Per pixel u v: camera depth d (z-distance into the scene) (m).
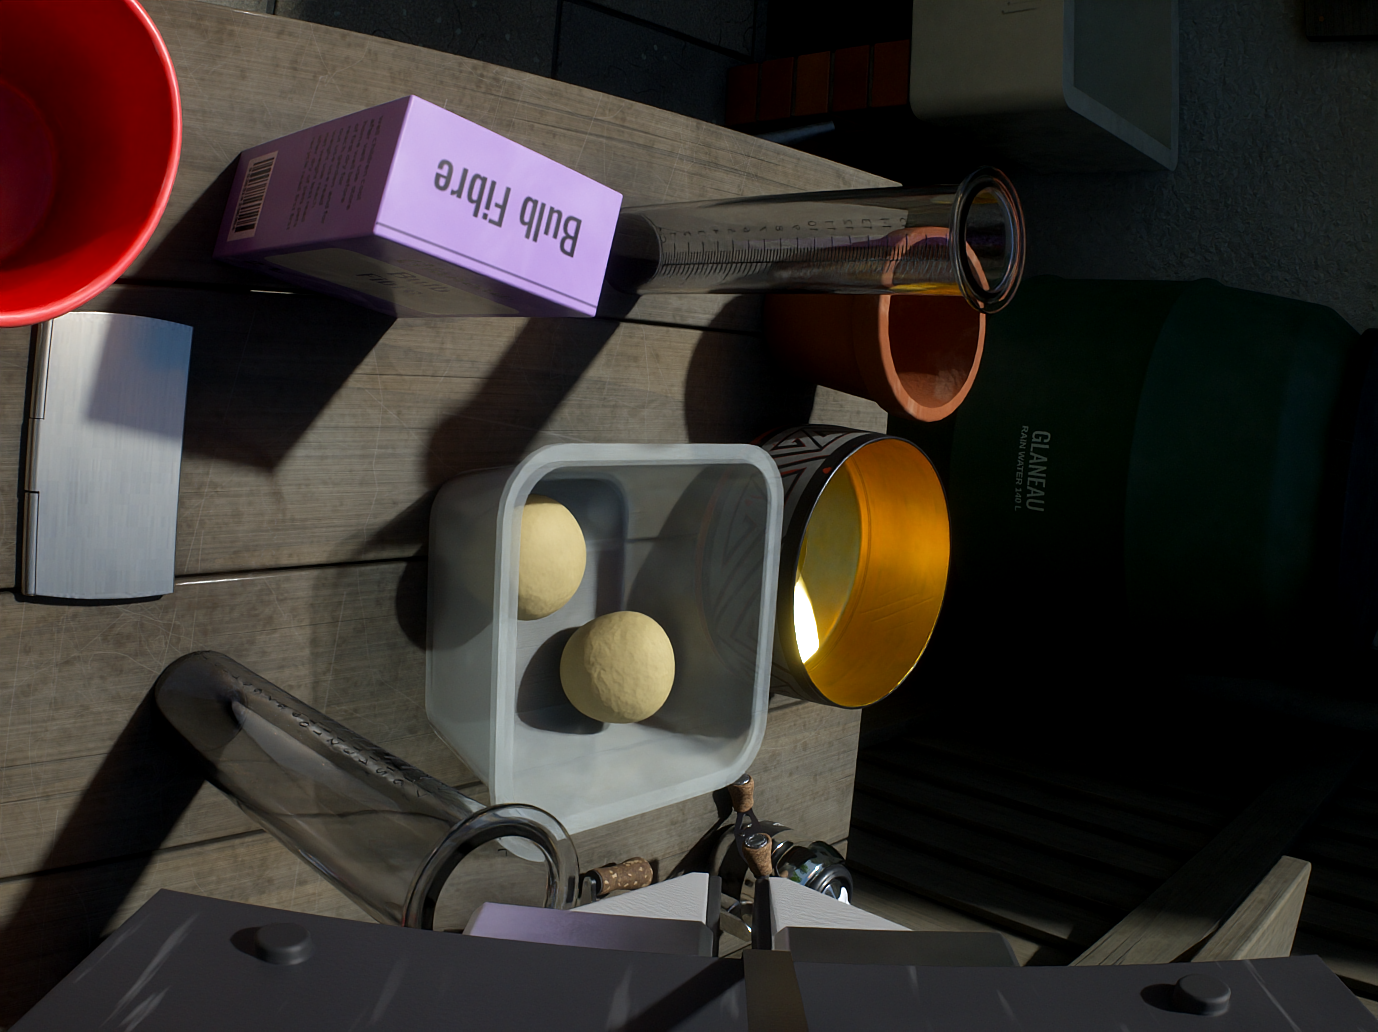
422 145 0.319
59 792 0.379
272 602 0.440
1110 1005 0.102
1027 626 1.440
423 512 0.489
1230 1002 0.101
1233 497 1.149
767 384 0.645
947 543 0.656
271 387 0.428
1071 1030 0.098
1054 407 1.295
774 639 0.566
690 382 0.599
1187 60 1.704
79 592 0.372
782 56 1.887
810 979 0.108
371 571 0.473
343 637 0.467
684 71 1.717
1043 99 1.396
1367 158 1.507
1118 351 1.269
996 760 1.482
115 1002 0.089
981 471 1.358
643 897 0.149
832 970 0.110
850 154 1.943
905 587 0.678
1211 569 1.182
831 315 0.586
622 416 0.567
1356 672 1.498
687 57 1.717
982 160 1.879
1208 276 1.718
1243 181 1.659
